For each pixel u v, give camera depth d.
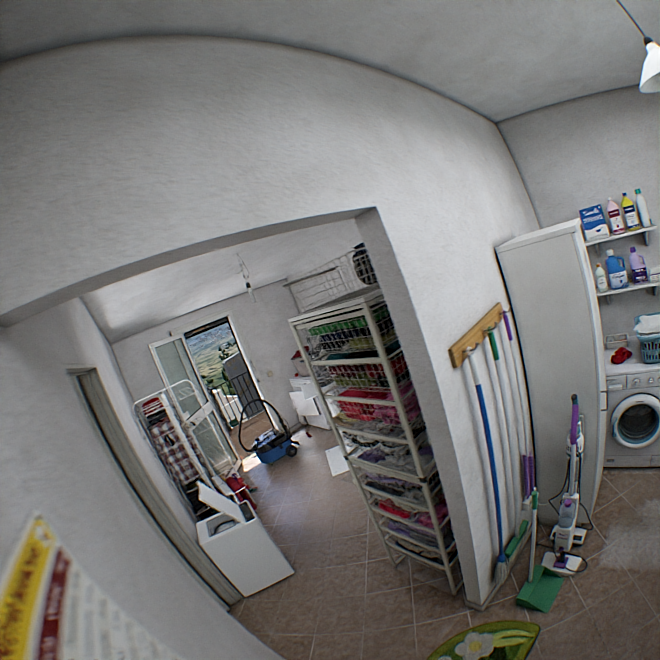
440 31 0.750
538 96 1.361
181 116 0.539
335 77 0.849
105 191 0.444
